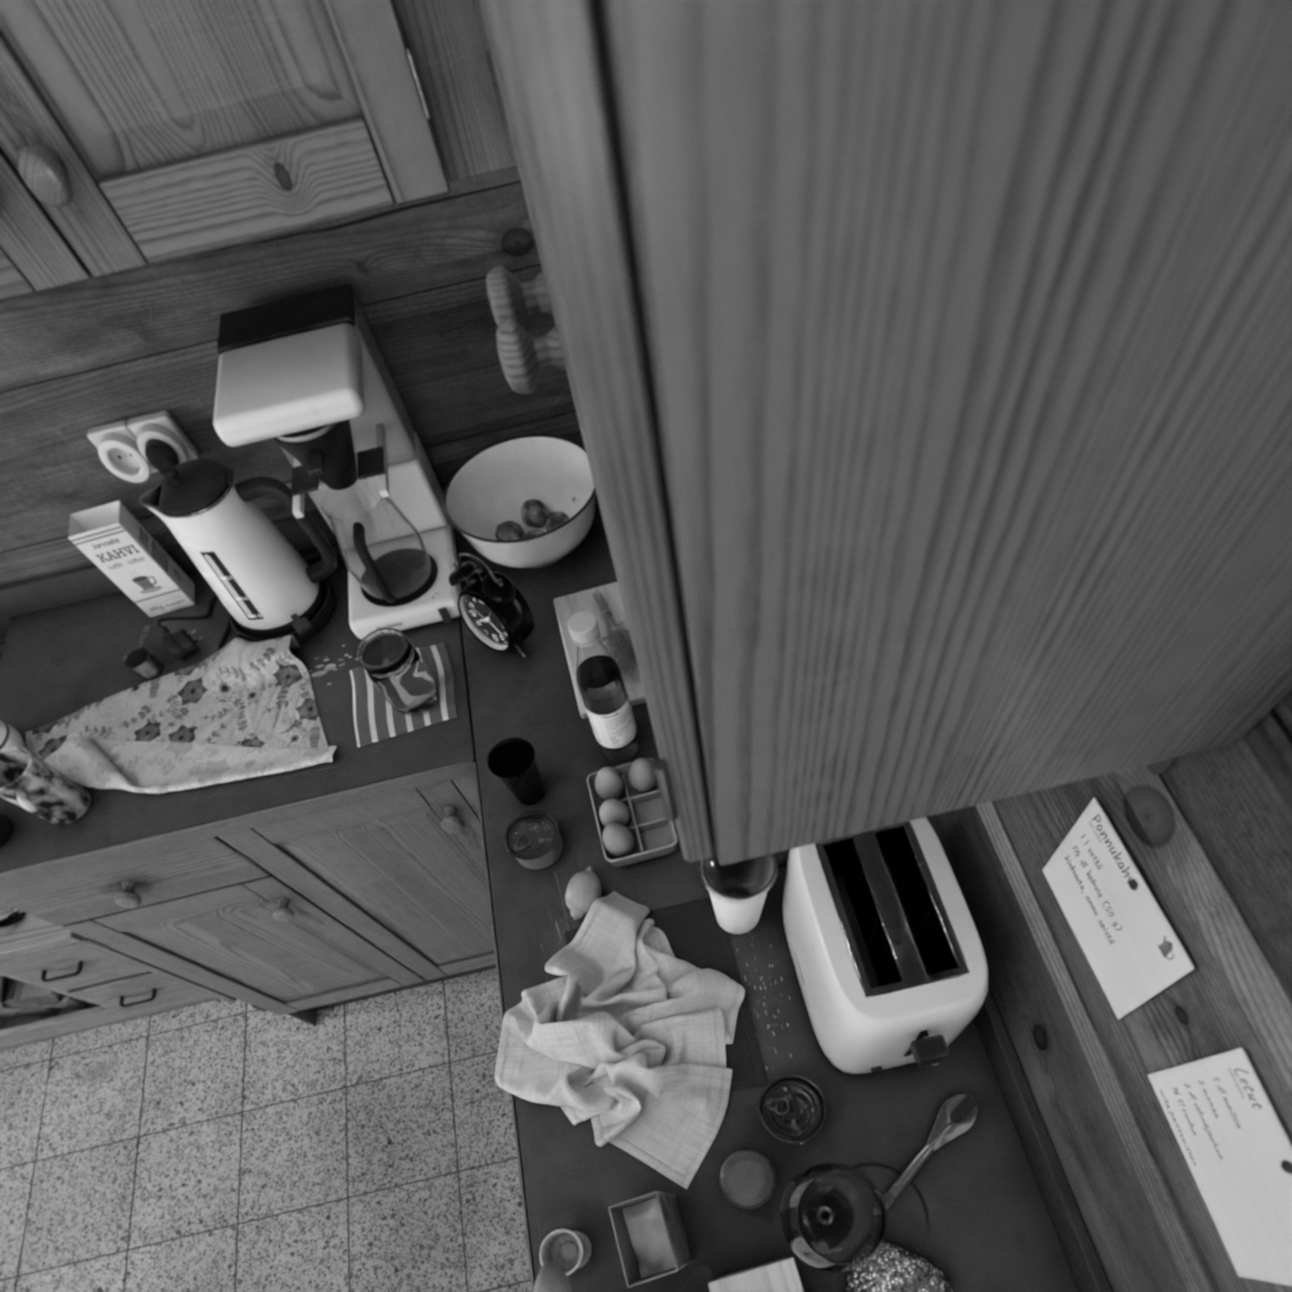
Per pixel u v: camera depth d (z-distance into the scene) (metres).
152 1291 1.683
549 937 0.914
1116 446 0.194
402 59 0.600
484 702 1.075
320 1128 1.796
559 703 1.061
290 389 0.847
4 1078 1.932
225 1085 1.864
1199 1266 0.533
